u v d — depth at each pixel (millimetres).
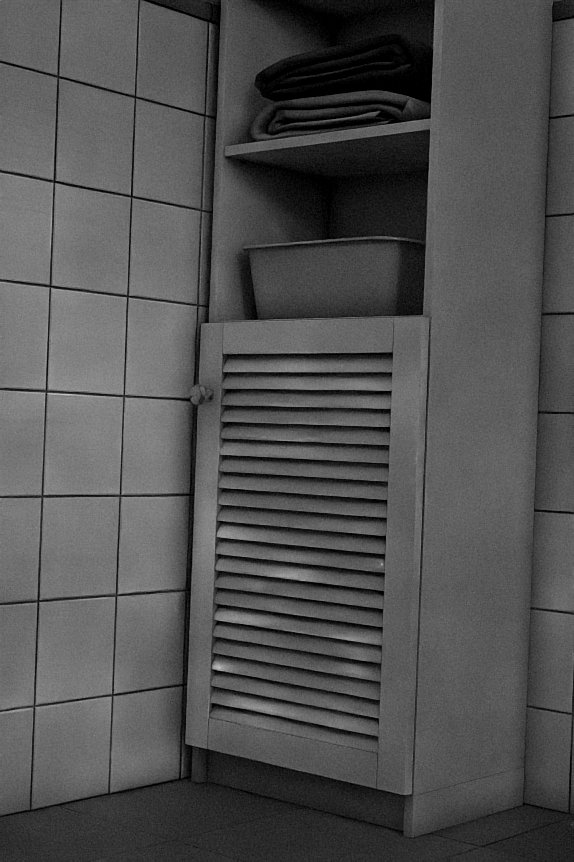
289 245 2321
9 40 2111
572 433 2292
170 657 2385
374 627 2156
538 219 2315
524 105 2276
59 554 2206
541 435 2328
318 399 2227
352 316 2257
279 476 2284
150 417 2337
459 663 2187
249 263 2447
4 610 2133
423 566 2113
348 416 2190
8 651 2140
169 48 2345
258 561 2306
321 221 2581
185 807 2238
